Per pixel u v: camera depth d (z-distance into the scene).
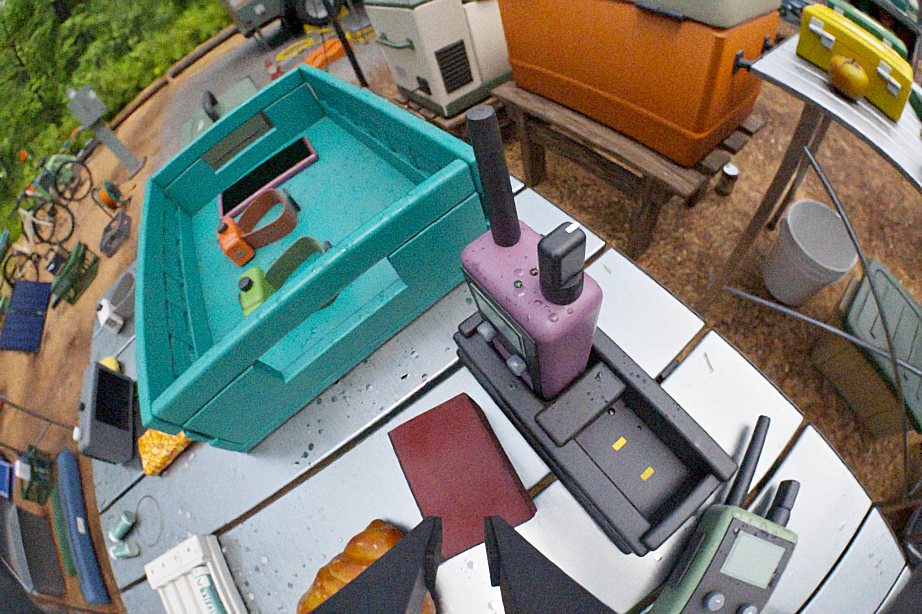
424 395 0.244
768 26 0.476
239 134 0.663
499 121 1.299
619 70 0.659
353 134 0.417
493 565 0.067
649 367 0.216
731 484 0.164
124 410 0.286
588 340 0.155
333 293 0.206
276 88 0.412
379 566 0.058
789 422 0.169
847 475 0.134
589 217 1.164
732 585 0.112
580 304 0.125
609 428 0.191
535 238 0.144
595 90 0.759
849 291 0.631
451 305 0.276
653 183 0.756
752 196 1.048
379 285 0.288
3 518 1.005
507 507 0.152
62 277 1.764
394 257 0.220
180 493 0.239
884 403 0.491
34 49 3.463
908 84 0.167
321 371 0.245
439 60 0.982
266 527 0.214
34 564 0.585
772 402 0.180
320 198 0.372
